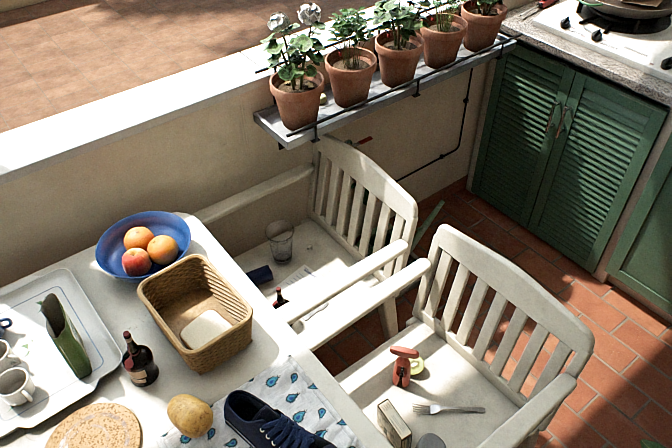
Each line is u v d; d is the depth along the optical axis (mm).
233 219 1926
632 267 2179
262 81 1668
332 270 1857
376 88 1844
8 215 1417
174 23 4266
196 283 1393
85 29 4212
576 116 2088
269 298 1776
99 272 1454
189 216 1604
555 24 2050
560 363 1336
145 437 1130
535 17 2164
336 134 2011
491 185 2619
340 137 2034
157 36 4108
